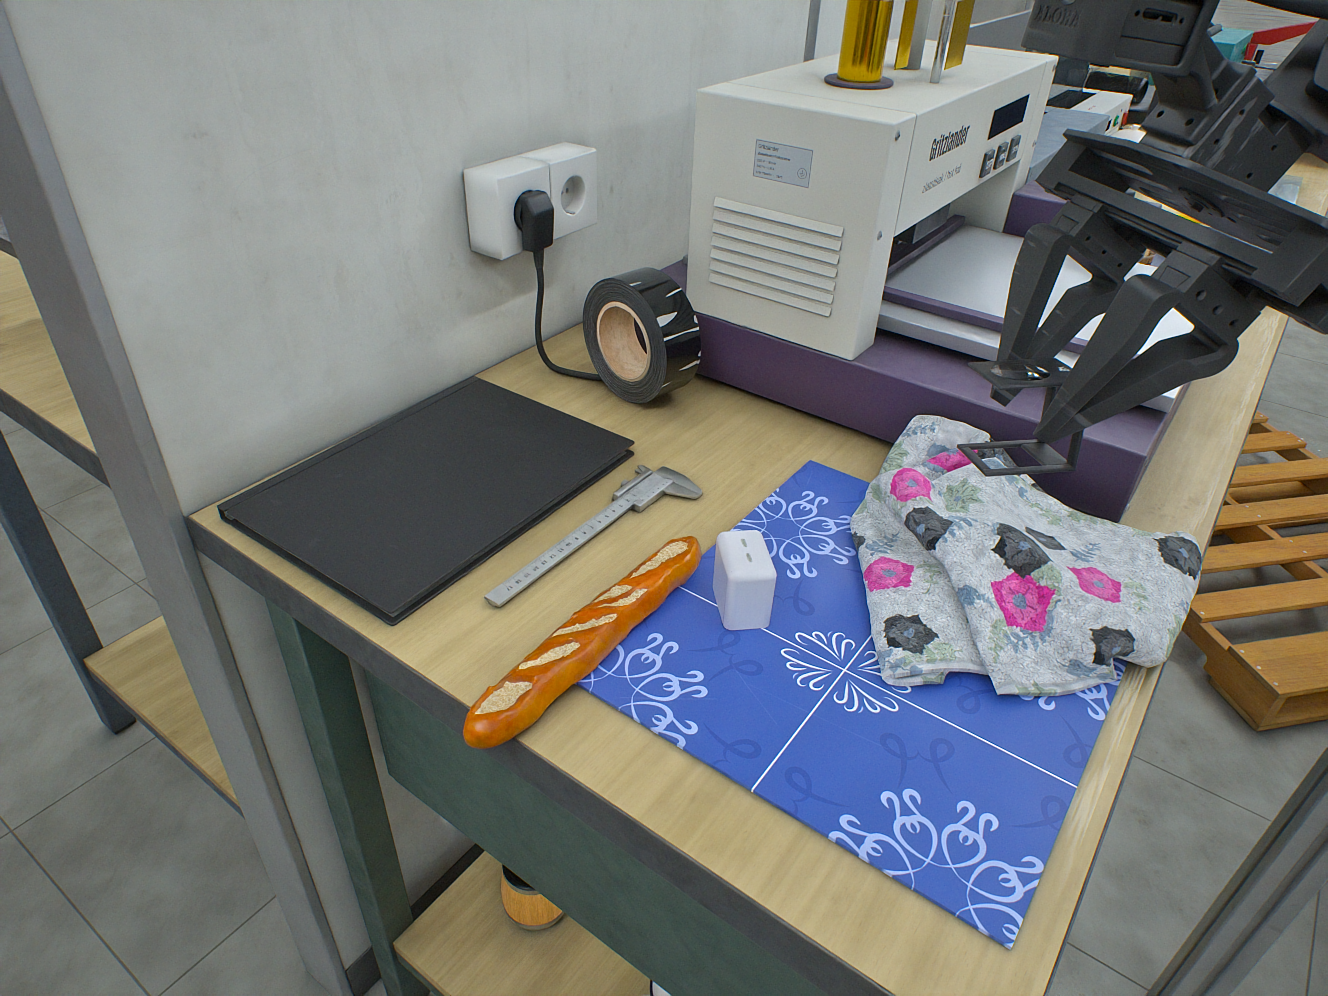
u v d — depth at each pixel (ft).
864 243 2.596
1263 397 9.420
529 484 2.567
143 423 2.283
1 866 4.664
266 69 2.215
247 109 2.213
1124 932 4.537
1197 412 3.138
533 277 3.305
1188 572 2.228
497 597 2.211
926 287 3.123
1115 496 2.489
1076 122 4.724
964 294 3.079
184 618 2.764
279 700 3.045
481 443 2.743
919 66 3.079
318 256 2.531
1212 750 5.518
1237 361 3.490
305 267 2.510
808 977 1.593
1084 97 6.248
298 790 3.292
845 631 2.156
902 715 1.943
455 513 2.441
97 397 2.311
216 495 2.547
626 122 3.411
